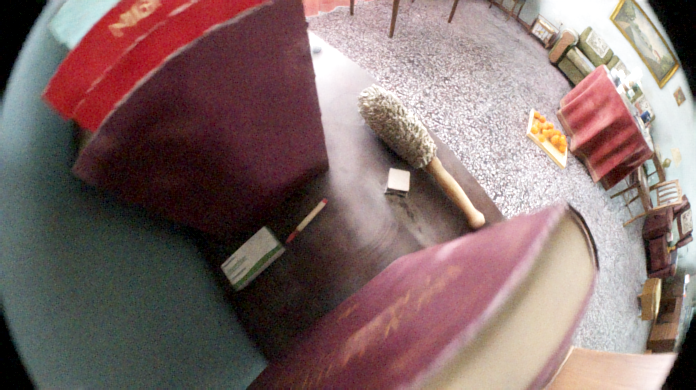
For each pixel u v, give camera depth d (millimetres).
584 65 1170
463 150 1187
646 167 961
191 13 67
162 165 131
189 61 90
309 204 336
